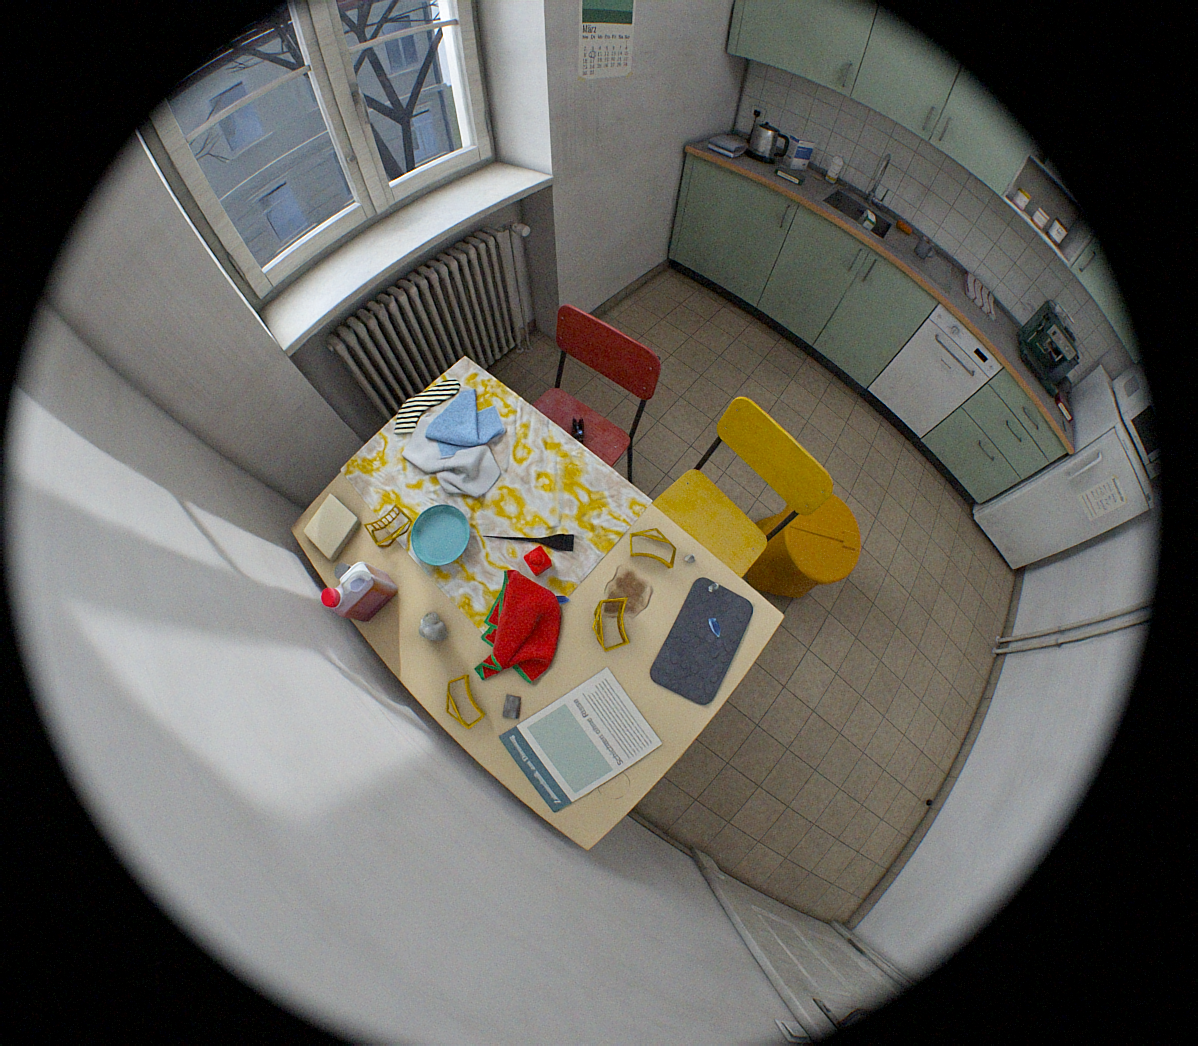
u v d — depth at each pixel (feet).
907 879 2.903
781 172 4.380
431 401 3.383
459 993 0.586
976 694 4.374
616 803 2.297
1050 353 2.760
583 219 4.744
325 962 0.424
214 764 0.769
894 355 5.087
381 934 0.677
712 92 4.011
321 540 2.873
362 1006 0.341
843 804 4.023
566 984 0.859
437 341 5.019
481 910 1.125
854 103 3.156
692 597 2.803
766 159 4.494
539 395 6.352
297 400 3.315
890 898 2.845
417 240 3.253
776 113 4.300
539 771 2.374
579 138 3.499
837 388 6.522
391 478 3.148
